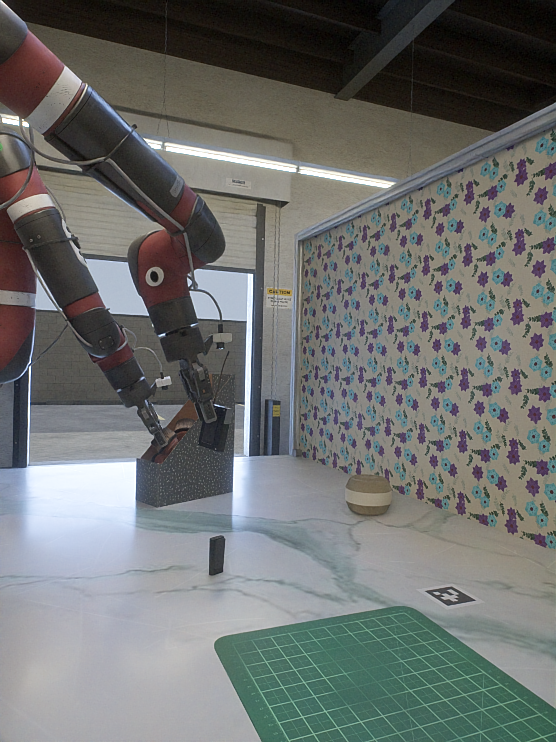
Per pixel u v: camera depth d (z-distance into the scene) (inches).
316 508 50.69
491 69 273.97
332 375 71.68
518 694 22.06
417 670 23.64
